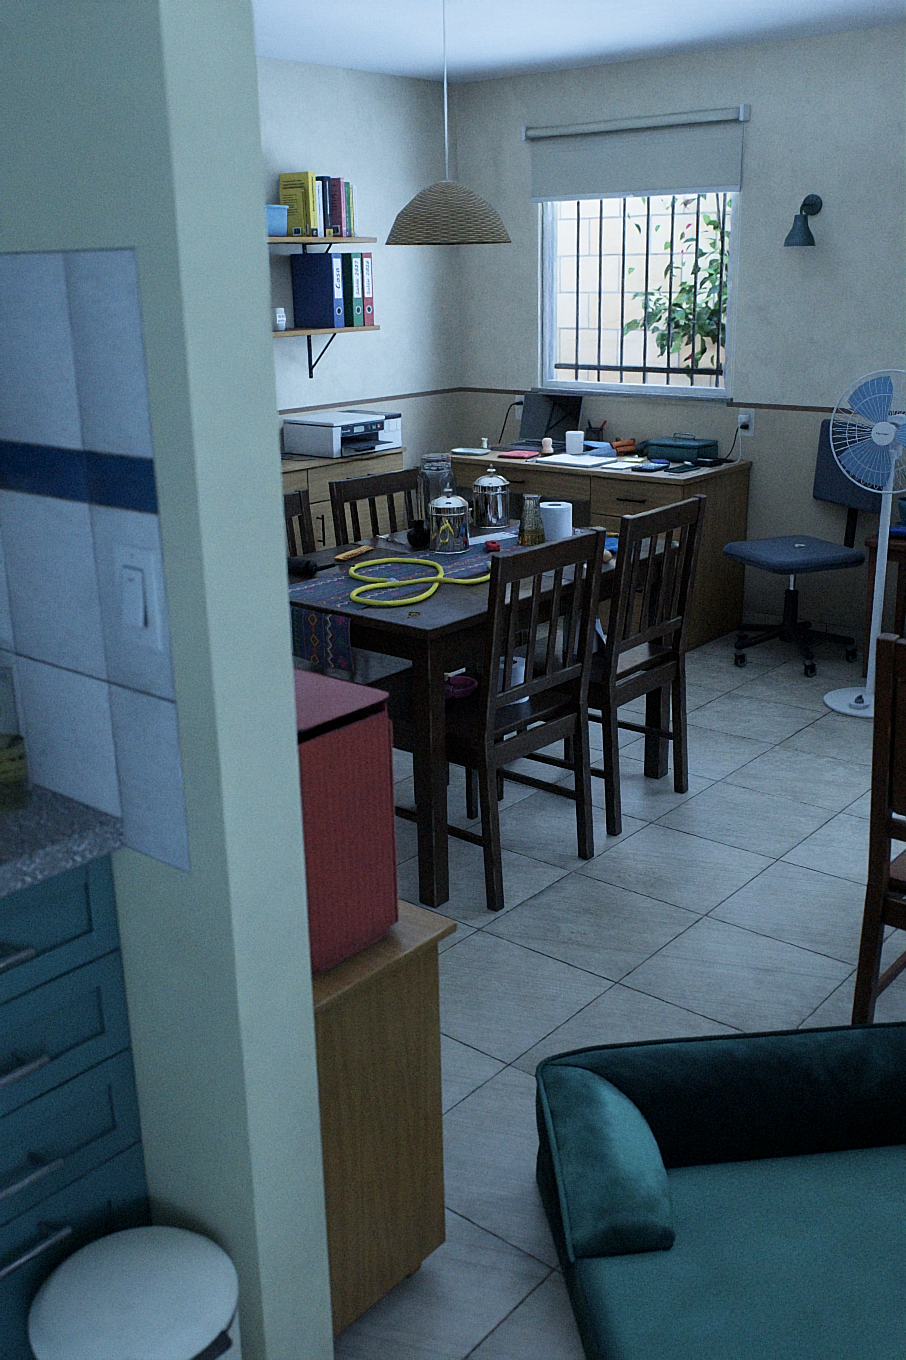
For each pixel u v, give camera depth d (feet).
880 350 16.545
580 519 20.201
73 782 5.495
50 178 4.597
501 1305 6.618
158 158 4.207
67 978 5.362
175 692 4.870
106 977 5.520
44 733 5.551
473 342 20.702
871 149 16.010
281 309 16.969
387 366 19.674
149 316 4.431
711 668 16.921
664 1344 6.025
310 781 5.578
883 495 14.648
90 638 5.142
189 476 4.503
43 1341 4.929
